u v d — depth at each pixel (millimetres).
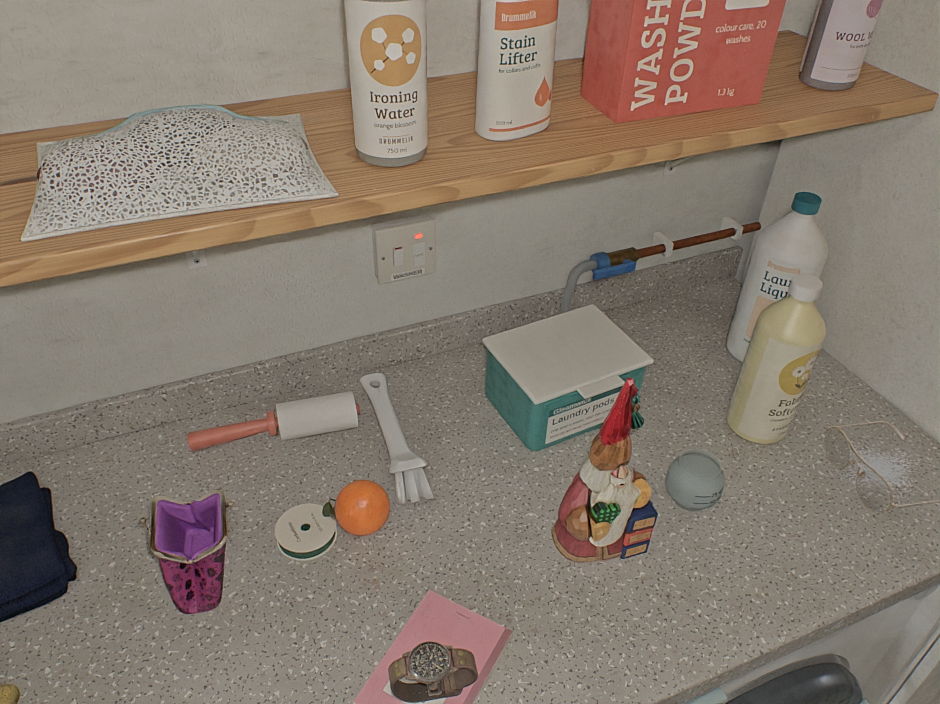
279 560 912
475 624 842
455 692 780
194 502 883
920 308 1070
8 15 742
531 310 1239
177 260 961
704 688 825
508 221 1136
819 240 1081
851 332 1192
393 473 1020
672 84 845
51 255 623
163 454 1037
